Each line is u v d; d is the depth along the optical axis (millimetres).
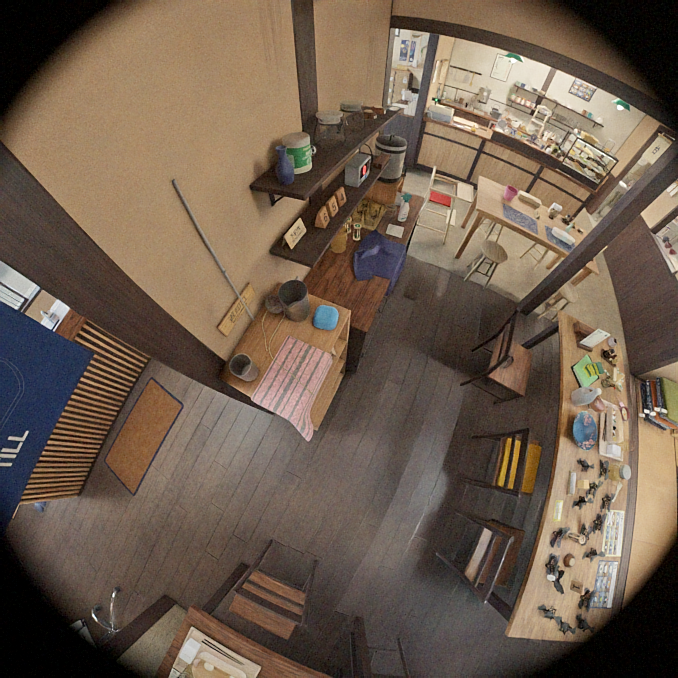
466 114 3249
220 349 861
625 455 947
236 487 1537
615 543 712
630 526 1116
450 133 2640
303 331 975
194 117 366
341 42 587
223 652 561
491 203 1890
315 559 1311
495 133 2299
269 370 899
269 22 341
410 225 1543
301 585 1212
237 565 1258
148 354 532
